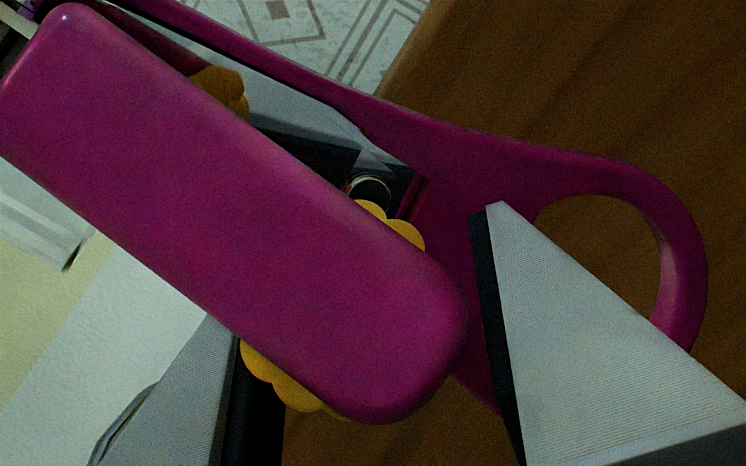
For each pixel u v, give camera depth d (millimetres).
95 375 1155
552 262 135
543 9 273
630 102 280
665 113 279
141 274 1236
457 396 335
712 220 290
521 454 124
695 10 266
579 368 117
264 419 135
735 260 294
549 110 286
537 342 123
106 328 1187
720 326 305
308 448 357
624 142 285
